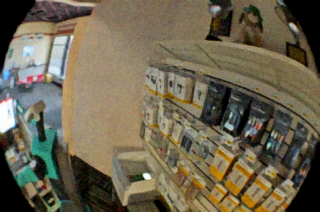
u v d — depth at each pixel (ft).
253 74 1.892
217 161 2.007
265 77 1.651
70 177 2.466
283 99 1.530
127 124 5.750
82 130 6.622
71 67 6.112
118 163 3.992
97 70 5.644
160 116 3.708
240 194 1.754
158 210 3.665
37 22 12.241
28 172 1.232
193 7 3.558
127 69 5.270
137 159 4.519
